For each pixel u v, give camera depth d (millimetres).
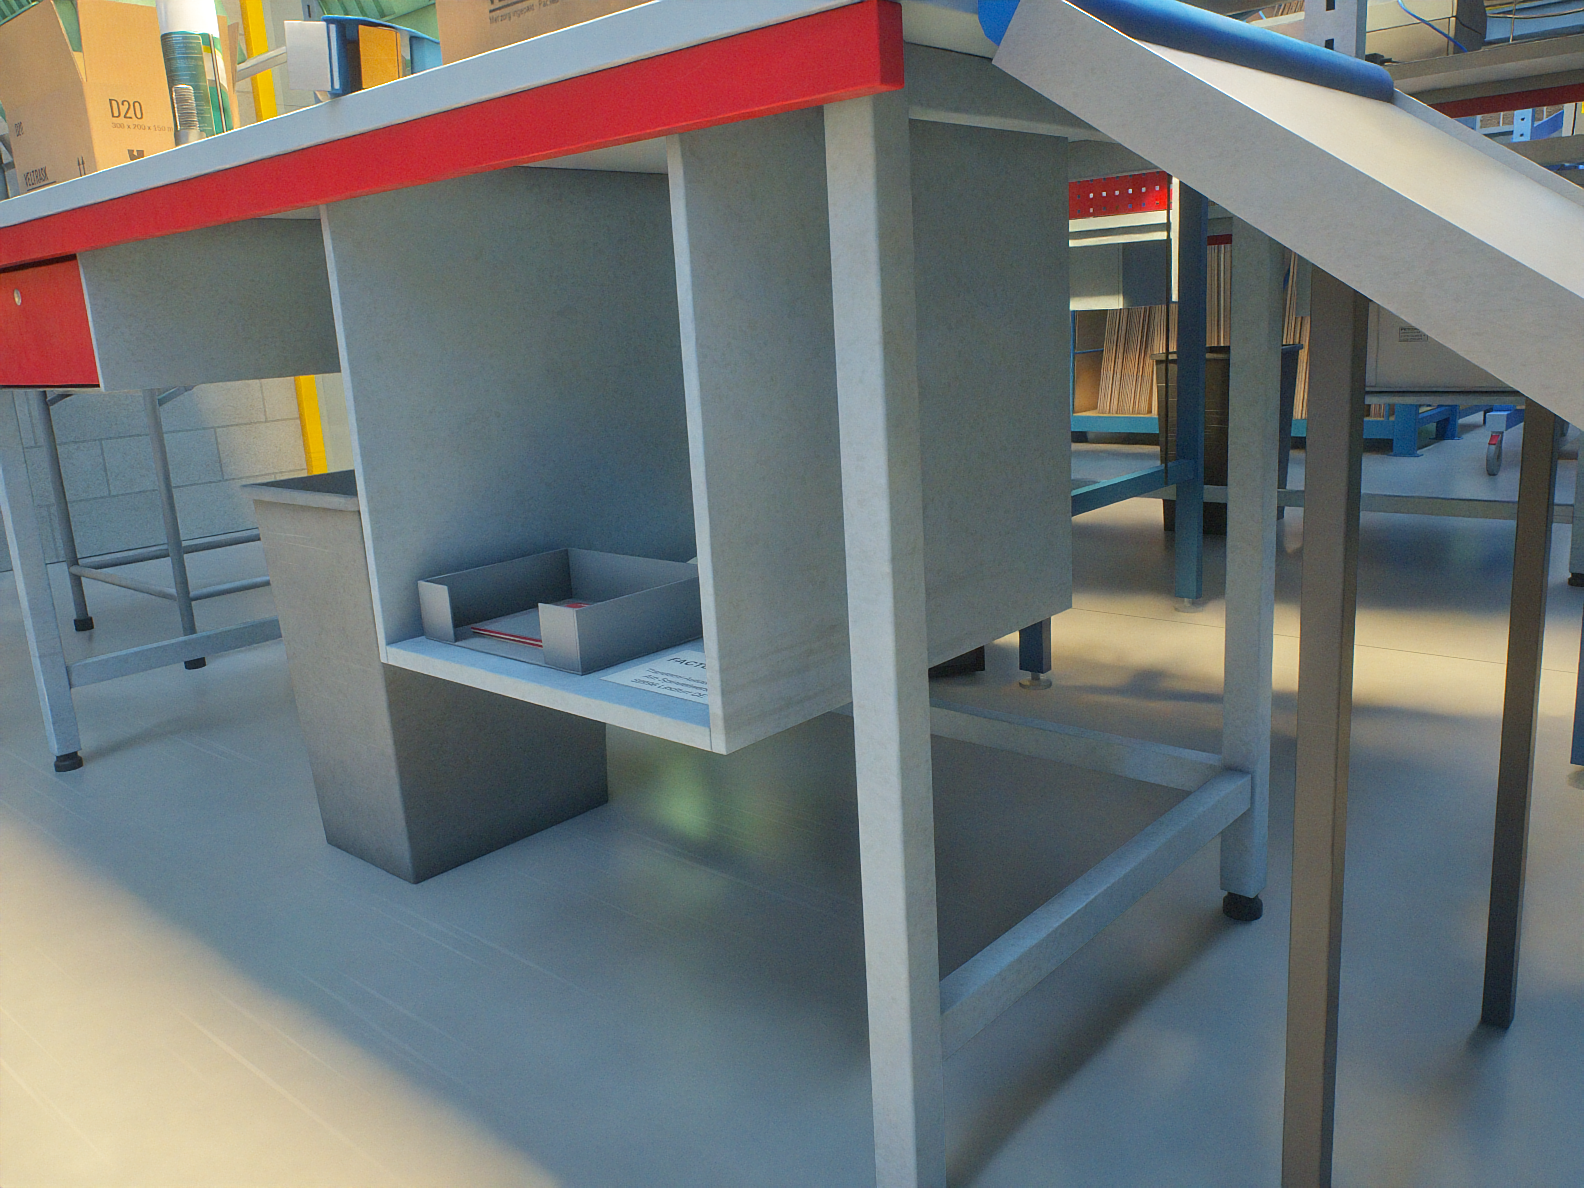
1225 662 1362
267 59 2784
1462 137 1112
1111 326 5742
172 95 1392
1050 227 1192
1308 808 727
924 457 1078
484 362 1287
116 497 4386
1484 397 2998
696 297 858
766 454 927
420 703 1592
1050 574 1261
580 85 836
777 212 909
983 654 2379
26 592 2069
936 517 1100
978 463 1142
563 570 1370
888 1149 940
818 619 993
